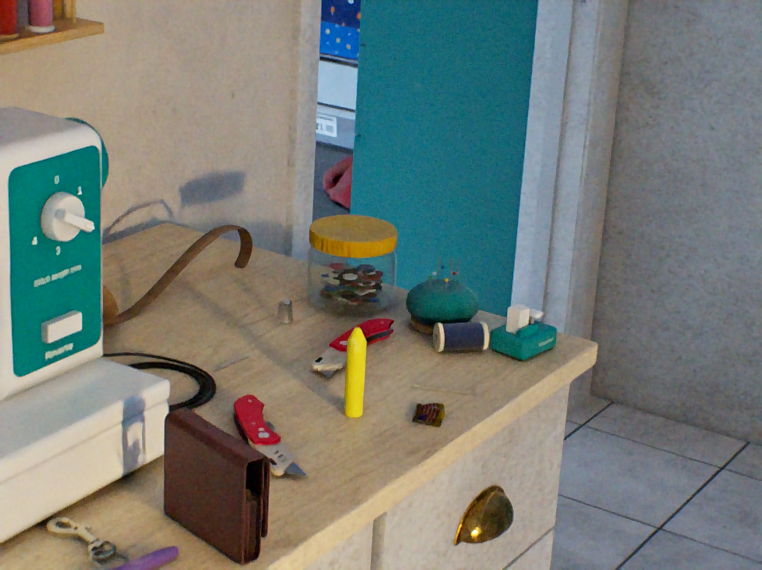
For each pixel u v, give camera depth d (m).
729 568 2.779
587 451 3.171
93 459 1.319
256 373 1.596
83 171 1.332
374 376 1.606
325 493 1.372
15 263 1.290
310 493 1.371
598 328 3.366
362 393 1.510
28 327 1.321
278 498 1.359
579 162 3.131
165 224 2.001
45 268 1.321
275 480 1.389
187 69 2.030
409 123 3.385
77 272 1.356
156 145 2.014
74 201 1.310
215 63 2.075
